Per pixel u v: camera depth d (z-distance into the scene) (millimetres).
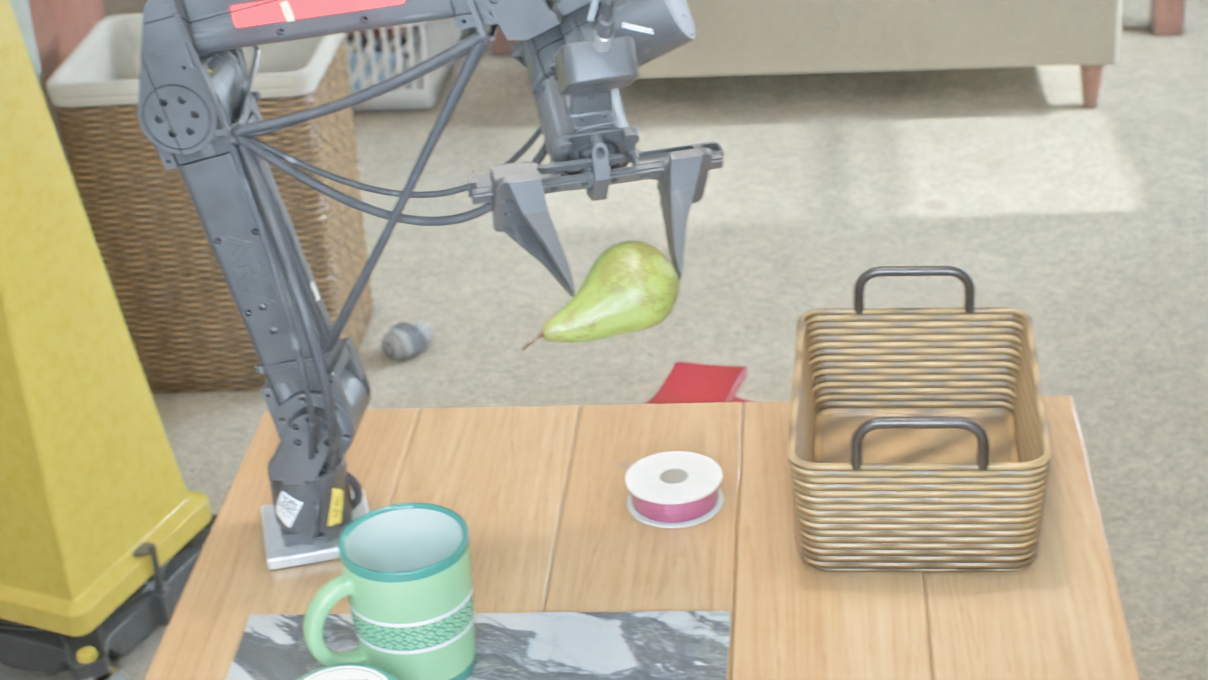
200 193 1449
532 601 1511
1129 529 2885
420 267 3787
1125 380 3263
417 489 1660
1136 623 2687
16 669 2734
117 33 3430
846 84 4497
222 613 1518
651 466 1625
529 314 3591
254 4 1379
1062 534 1548
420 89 4481
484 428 1742
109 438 2652
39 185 2506
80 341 2591
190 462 3202
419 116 4473
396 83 1373
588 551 1565
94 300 2612
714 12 4208
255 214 1406
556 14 1353
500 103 4514
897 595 1491
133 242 3277
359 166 4239
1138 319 3444
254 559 1581
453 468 1686
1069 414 1706
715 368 3141
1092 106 4288
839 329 1686
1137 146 4102
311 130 3179
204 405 3364
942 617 1463
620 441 1709
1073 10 4158
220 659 1466
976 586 1495
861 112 4345
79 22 3531
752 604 1491
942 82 4476
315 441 1507
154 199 3237
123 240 3272
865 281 1664
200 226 3264
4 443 2547
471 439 1726
